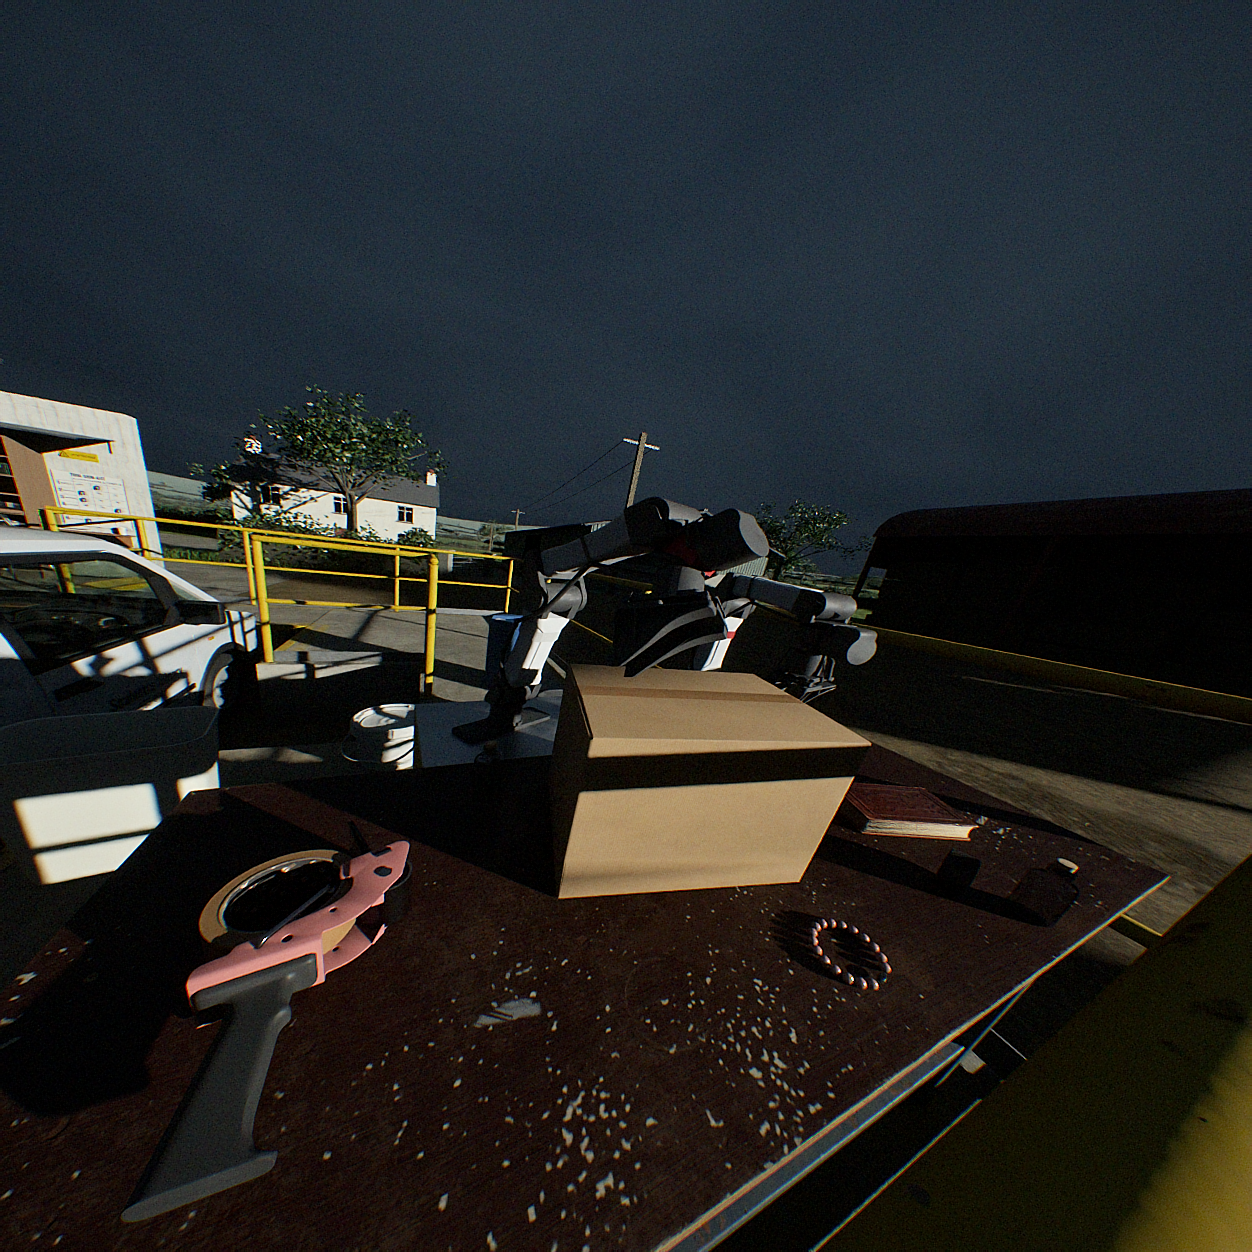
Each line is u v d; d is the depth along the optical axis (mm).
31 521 4485
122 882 361
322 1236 193
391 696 3141
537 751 719
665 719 381
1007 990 359
